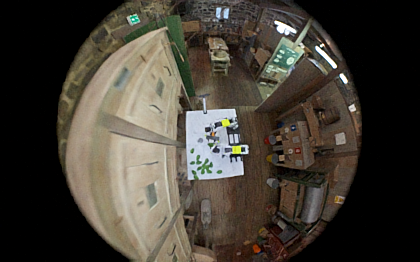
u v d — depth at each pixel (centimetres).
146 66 37.8
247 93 247.9
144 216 23.1
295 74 77.7
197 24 218.3
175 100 96.8
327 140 67.4
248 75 276.7
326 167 59.5
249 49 261.6
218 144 86.1
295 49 94.0
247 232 121.8
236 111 227.8
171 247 23.4
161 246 16.9
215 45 227.1
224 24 259.1
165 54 58.8
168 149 74.6
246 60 298.3
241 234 120.7
